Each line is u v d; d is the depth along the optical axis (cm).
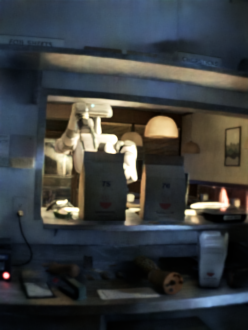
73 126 205.0
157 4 189.8
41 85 174.8
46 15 175.6
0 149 168.5
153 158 181.7
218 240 137.4
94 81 181.0
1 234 169.0
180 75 173.8
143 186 183.0
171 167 182.1
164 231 188.4
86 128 191.6
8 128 170.8
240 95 200.6
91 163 171.8
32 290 123.0
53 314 113.5
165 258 181.7
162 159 182.2
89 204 165.7
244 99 201.2
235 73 166.6
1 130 170.0
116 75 181.0
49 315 115.3
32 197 173.0
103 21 182.6
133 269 164.6
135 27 186.6
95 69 171.0
